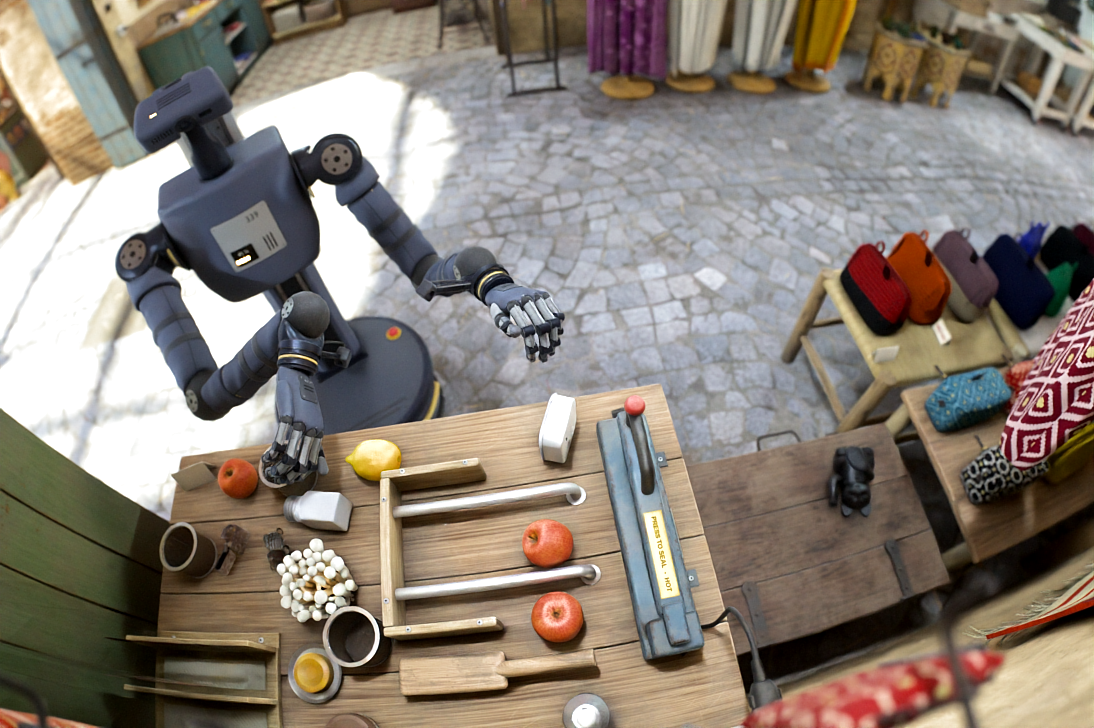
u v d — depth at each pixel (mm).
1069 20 2870
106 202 2882
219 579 661
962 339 1275
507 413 807
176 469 1647
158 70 2974
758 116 2789
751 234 2180
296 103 3282
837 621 930
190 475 731
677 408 1717
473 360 1859
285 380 652
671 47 2824
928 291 1229
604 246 2163
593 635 619
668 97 2924
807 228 2201
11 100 3792
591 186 2404
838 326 1880
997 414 1132
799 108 2866
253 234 895
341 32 4204
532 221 2273
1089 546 998
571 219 2270
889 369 1233
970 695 116
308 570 605
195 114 659
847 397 1702
